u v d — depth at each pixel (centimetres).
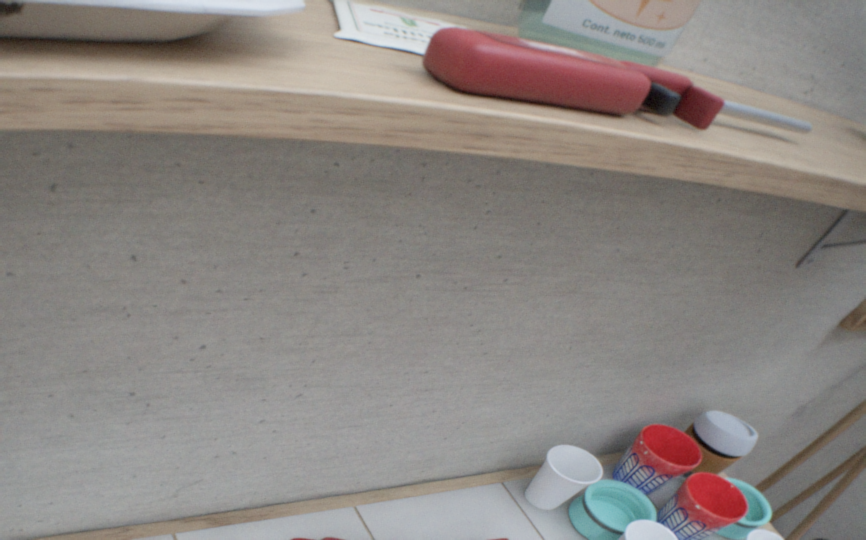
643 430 92.2
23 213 38.9
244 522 77.4
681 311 74.1
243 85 17.9
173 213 42.8
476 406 77.1
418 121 20.8
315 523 79.5
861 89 51.4
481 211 51.5
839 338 96.5
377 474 83.3
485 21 37.3
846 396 121.9
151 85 17.0
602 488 90.6
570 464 89.1
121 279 46.0
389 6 33.5
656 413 96.1
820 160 31.9
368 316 58.0
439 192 48.5
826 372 106.8
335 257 50.9
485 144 22.5
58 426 56.7
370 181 45.7
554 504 88.3
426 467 86.1
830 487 165.5
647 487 93.9
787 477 159.0
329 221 47.7
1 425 54.1
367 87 20.1
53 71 15.9
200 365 56.3
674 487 99.2
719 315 77.8
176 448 65.2
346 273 52.8
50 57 16.6
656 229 60.1
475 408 77.4
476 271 57.4
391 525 81.9
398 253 52.7
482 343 66.9
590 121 23.7
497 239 54.8
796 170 28.7
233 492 75.8
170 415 60.6
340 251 50.6
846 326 90.8
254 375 59.8
